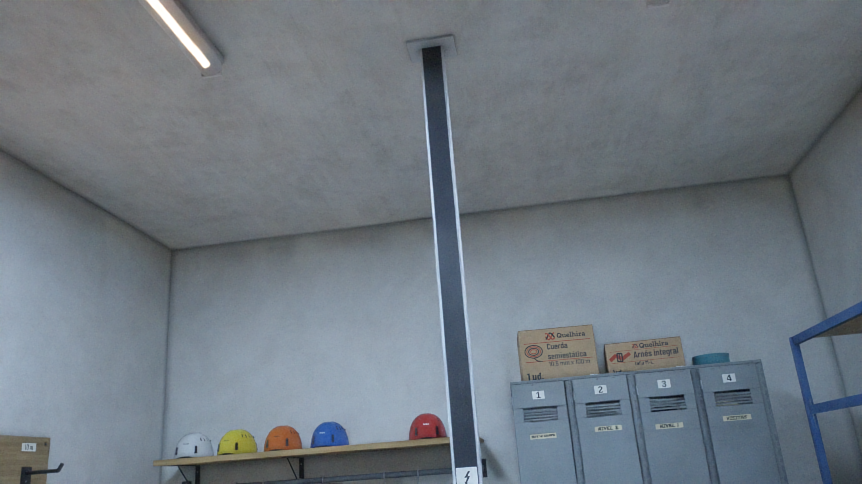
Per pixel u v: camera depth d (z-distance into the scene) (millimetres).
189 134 3124
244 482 4051
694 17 2553
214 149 3280
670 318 3951
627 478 3235
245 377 4248
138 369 4034
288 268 4426
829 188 3592
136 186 3610
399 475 3716
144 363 4105
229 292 4441
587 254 4143
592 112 3198
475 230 4303
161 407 4235
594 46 2688
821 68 2964
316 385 4161
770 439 3189
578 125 3312
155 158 3324
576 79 2911
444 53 2640
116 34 2407
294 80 2766
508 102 3055
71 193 3605
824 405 2772
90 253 3707
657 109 3214
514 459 3851
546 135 3389
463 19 2469
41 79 2631
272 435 3825
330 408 4105
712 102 3187
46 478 3150
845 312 2497
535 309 4091
